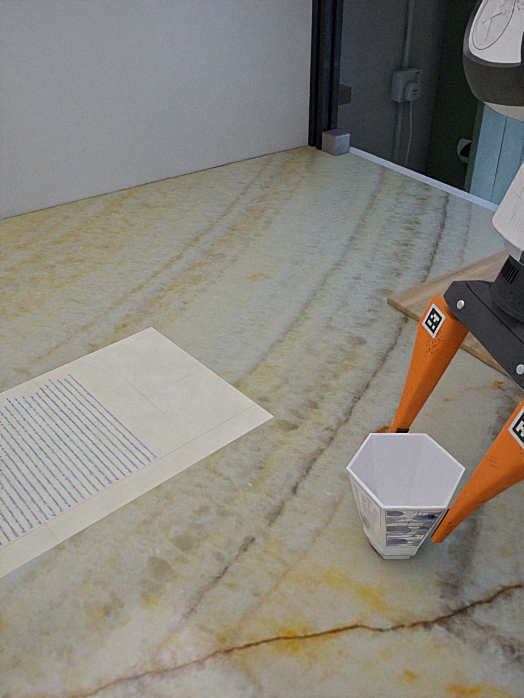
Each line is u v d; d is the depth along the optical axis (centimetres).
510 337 38.4
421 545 50.5
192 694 41.2
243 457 58.5
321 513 53.2
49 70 94.8
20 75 92.9
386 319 76.8
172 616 45.7
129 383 67.3
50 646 43.9
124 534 51.6
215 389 66.4
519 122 151.7
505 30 36.1
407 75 194.5
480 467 40.5
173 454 58.8
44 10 90.7
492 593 46.9
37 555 50.0
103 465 57.8
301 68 119.4
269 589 47.4
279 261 88.8
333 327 75.5
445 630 44.6
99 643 44.1
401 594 47.0
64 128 100.1
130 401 64.9
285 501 54.2
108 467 57.6
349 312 78.1
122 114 104.3
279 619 45.5
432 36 198.2
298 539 51.1
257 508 53.7
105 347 72.6
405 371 68.6
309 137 127.4
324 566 49.0
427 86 206.9
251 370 69.0
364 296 81.1
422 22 193.2
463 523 52.1
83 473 57.0
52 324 76.6
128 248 92.5
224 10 105.7
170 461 58.1
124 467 57.5
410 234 95.4
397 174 115.2
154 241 94.2
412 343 72.7
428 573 48.4
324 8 112.0
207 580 48.1
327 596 46.9
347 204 104.5
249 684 41.7
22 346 73.0
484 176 152.1
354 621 45.3
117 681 41.9
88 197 107.7
